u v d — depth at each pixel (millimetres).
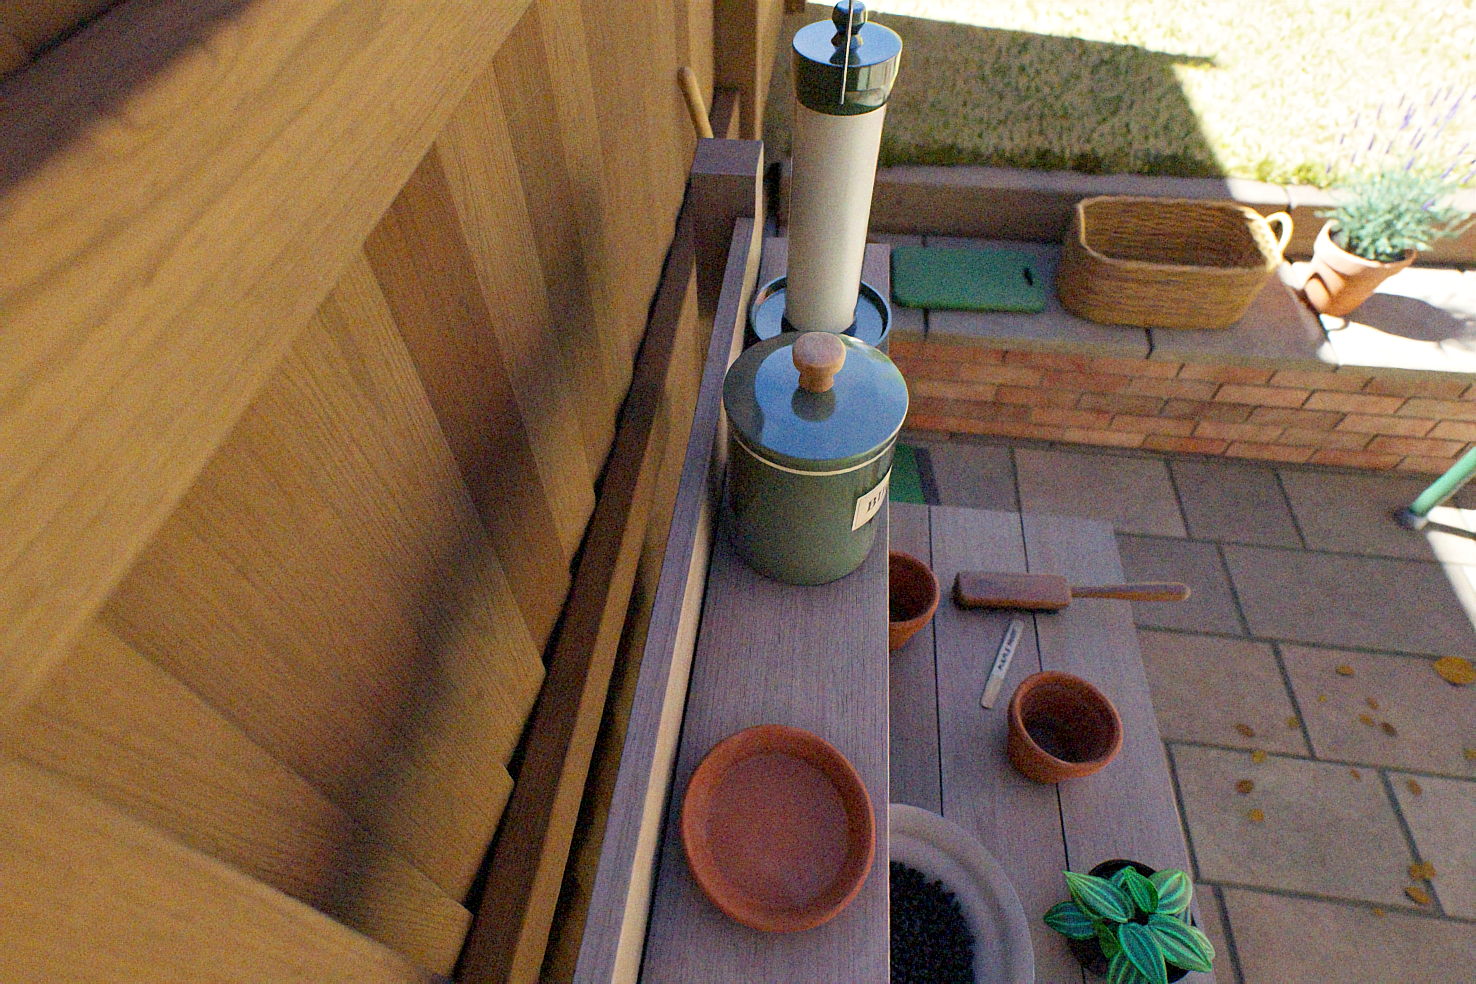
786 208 2346
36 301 182
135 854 183
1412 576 2061
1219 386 2131
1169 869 736
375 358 399
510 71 546
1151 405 2202
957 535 1101
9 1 222
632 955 391
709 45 1324
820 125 551
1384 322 2071
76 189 189
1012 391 2231
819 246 623
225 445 303
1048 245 2305
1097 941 723
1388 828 1679
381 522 432
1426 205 1728
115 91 206
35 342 182
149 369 213
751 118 1488
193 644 308
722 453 604
